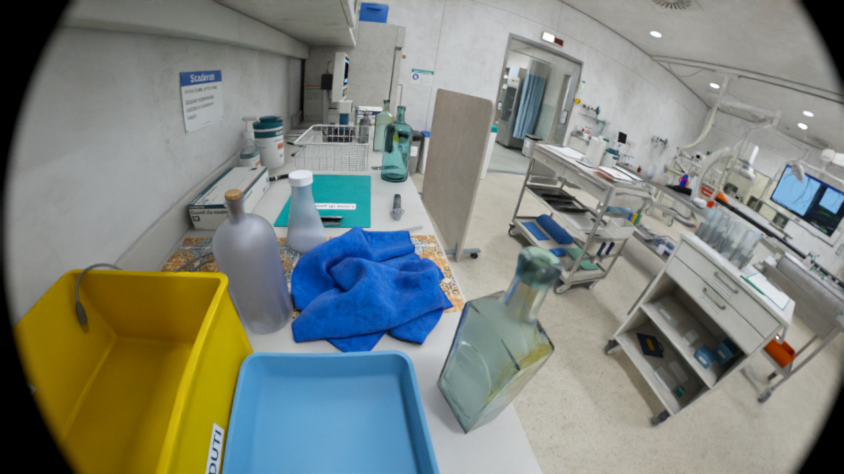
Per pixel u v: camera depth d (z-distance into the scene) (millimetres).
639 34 2798
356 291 335
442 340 363
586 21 2995
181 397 115
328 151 1034
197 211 441
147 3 180
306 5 497
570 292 1887
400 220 632
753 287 624
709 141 4658
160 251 354
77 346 138
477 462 220
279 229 523
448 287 460
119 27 162
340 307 327
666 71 3704
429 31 2801
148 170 325
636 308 1215
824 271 1446
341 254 402
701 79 3148
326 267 400
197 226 457
